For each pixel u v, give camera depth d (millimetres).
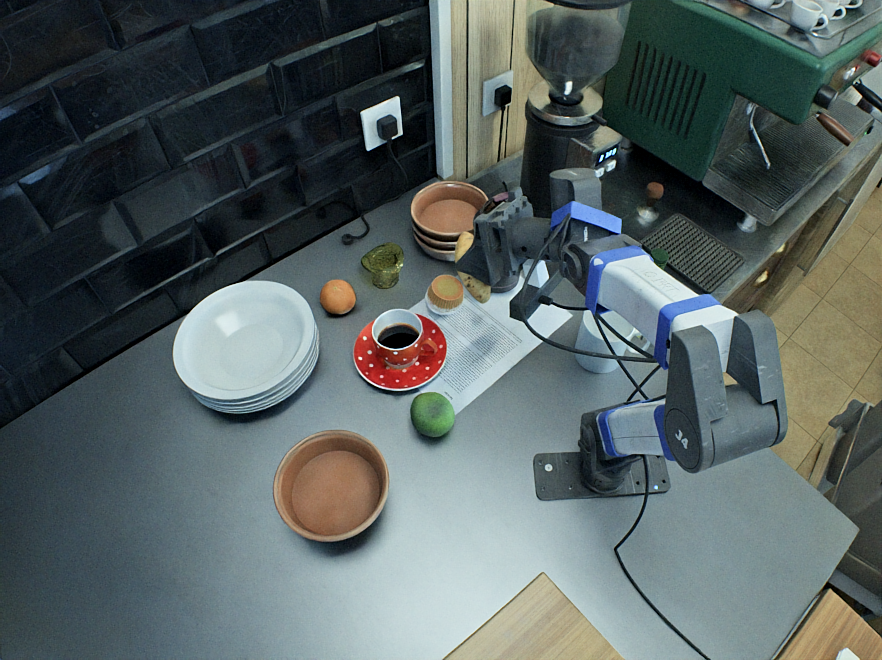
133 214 814
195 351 869
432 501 789
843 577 1476
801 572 701
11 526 757
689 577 710
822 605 662
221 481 809
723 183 1211
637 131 1321
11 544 740
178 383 914
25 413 879
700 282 1154
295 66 838
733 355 465
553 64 898
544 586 495
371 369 909
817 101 938
